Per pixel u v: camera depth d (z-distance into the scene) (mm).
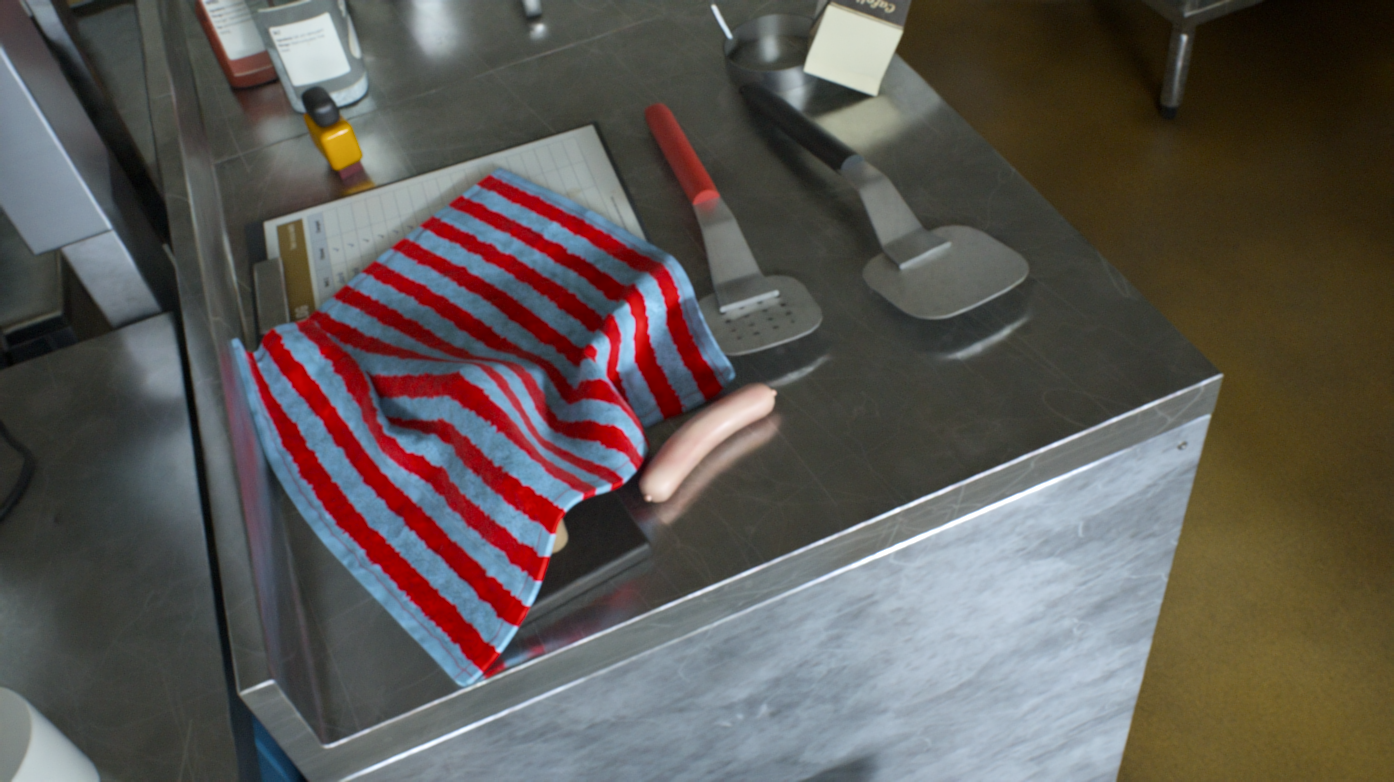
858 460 814
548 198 1034
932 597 874
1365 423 1849
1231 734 1553
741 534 786
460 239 1012
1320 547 1717
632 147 1083
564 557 775
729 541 784
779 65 1140
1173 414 833
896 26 1060
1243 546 1734
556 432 826
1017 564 889
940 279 900
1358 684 1575
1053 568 914
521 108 1148
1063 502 855
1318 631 1632
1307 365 1939
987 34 2675
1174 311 2053
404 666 752
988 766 1115
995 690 1015
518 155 1089
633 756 863
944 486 791
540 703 775
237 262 1045
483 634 748
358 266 1012
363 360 916
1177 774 1527
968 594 891
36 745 644
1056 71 2551
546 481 745
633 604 761
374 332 946
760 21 1164
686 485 819
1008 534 856
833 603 828
